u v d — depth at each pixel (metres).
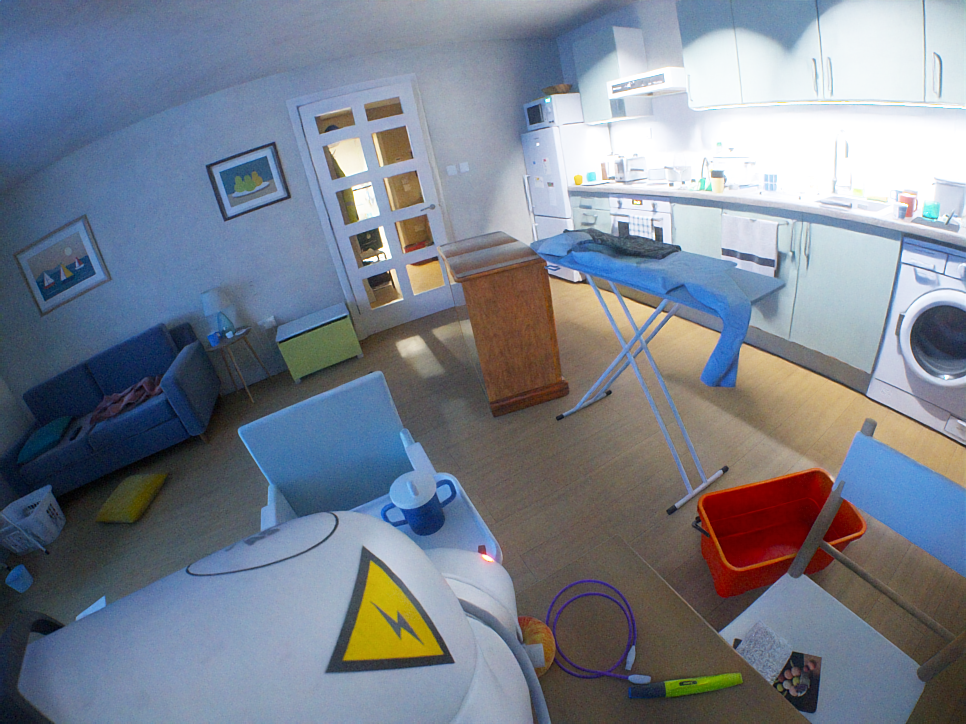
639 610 0.456
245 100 2.374
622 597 0.475
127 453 2.162
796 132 1.798
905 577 0.847
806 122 1.712
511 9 2.268
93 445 2.020
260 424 0.758
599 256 1.235
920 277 1.157
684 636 0.409
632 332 2.665
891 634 0.732
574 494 1.580
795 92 1.481
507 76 3.143
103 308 2.410
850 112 1.456
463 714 0.065
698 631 0.409
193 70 1.734
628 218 2.641
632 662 0.393
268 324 3.094
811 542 0.603
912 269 1.180
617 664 0.398
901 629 0.728
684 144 2.578
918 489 0.410
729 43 1.645
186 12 1.130
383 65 2.699
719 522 1.180
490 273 1.798
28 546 1.613
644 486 1.530
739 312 0.869
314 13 1.647
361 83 2.679
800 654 0.512
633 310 2.964
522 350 2.036
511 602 0.164
